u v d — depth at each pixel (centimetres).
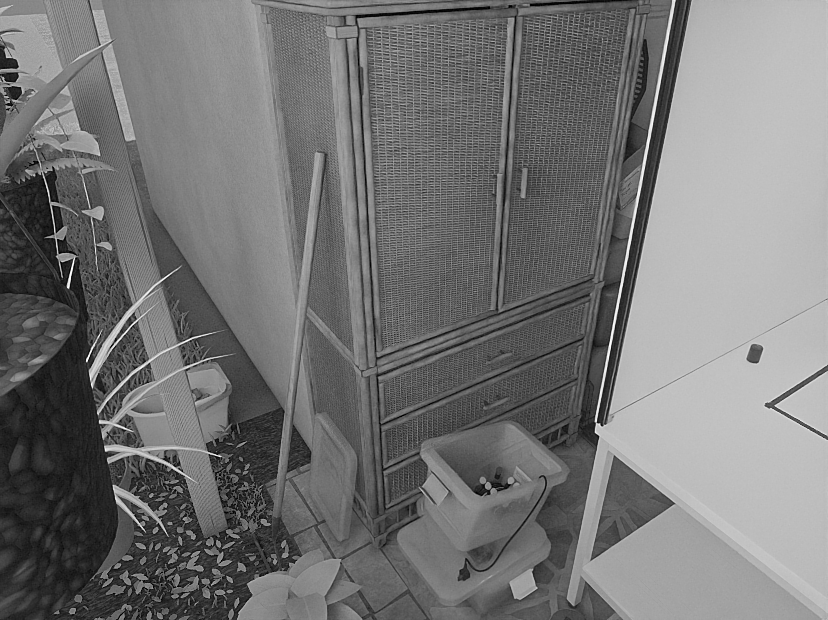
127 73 403.4
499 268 181.2
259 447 255.0
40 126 120.0
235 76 193.5
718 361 174.3
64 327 44.9
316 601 124.8
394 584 198.5
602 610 189.5
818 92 141.6
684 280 145.4
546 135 167.0
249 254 246.7
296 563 133.0
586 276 205.5
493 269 179.2
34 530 40.7
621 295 132.6
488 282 180.5
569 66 160.4
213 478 205.1
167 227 449.7
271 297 235.5
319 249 170.7
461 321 181.4
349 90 130.3
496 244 174.8
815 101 142.7
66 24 128.5
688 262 142.7
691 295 150.6
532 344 206.4
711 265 149.5
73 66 33.4
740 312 170.8
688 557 179.9
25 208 118.3
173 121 308.2
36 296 49.3
